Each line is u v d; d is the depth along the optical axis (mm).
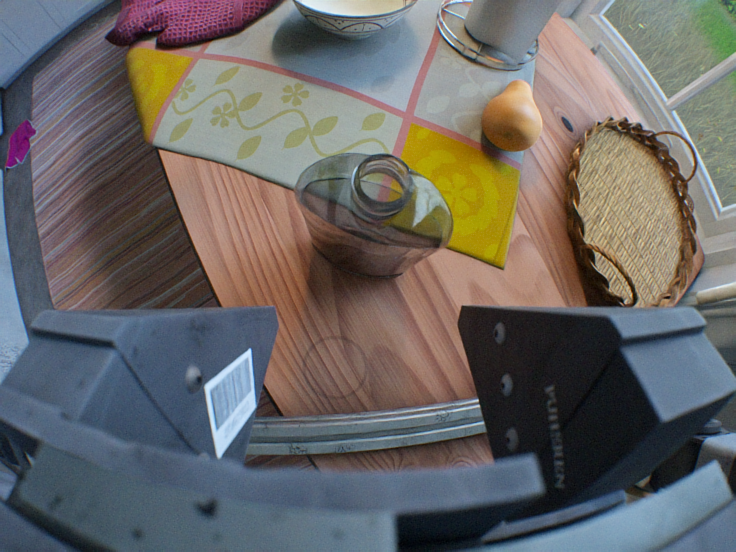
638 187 370
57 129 1031
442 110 354
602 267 345
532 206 351
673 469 172
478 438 313
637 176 373
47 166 1007
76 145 1034
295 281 317
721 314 317
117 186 1034
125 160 1049
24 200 980
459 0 383
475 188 345
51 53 1078
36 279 952
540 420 62
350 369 311
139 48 327
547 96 377
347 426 275
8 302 860
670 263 361
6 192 969
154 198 1044
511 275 337
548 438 57
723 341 320
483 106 361
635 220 363
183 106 327
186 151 321
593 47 415
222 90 334
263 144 330
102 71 1086
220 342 78
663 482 177
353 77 350
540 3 261
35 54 1032
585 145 335
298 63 347
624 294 345
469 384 319
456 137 351
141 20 300
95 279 984
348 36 350
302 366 307
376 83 352
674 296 330
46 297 951
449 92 359
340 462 298
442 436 280
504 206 345
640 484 560
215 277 310
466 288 331
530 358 70
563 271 345
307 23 357
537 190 354
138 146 1061
